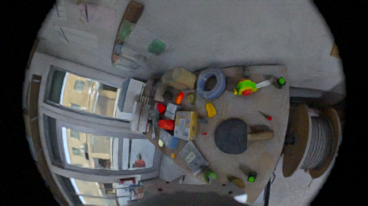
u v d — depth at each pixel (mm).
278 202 292
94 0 101
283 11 80
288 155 411
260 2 102
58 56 437
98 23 228
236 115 388
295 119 465
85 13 137
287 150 475
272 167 214
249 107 353
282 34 151
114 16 216
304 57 152
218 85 438
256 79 348
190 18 240
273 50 239
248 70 381
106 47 453
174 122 628
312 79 198
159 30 317
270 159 234
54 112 500
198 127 516
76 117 813
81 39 305
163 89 790
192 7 195
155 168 1811
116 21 247
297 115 431
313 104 373
